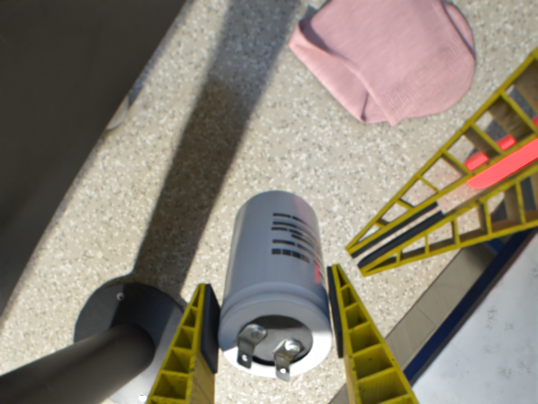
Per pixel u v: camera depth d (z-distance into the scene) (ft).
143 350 1.041
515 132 0.332
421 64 0.902
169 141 0.975
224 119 0.959
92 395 0.752
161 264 1.089
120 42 0.496
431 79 0.915
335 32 0.870
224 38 0.888
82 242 1.059
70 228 1.044
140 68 0.593
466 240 0.361
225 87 0.930
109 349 0.870
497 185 0.342
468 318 1.140
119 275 1.095
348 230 1.067
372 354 0.385
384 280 1.115
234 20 0.875
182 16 0.869
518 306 1.119
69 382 0.677
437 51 0.891
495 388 1.209
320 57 0.895
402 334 4.259
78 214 1.032
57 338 1.153
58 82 0.441
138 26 0.507
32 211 0.599
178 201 1.031
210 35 0.885
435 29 0.874
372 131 0.975
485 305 1.118
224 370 1.200
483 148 0.343
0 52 0.343
